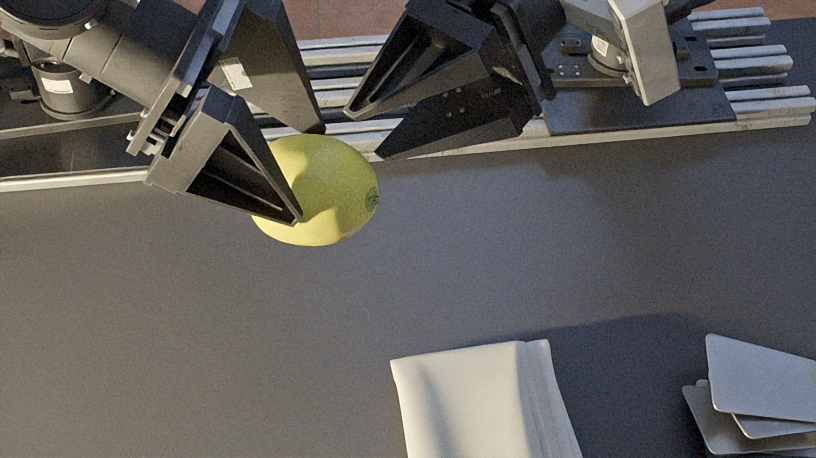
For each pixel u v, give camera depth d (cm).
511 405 73.5
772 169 96.3
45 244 88.7
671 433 77.6
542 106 96.2
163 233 89.7
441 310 84.8
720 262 88.7
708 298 86.1
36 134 92.5
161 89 54.1
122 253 88.2
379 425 77.5
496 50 58.8
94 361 80.9
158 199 92.4
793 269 88.4
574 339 83.1
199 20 54.9
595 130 94.4
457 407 74.7
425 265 87.9
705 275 87.7
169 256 88.0
